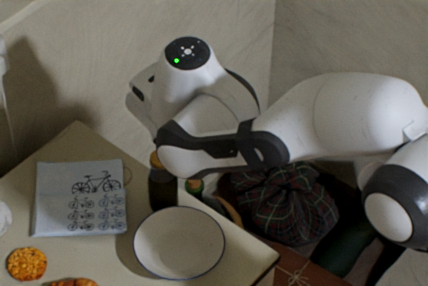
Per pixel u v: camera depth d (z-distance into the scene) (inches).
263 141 46.72
